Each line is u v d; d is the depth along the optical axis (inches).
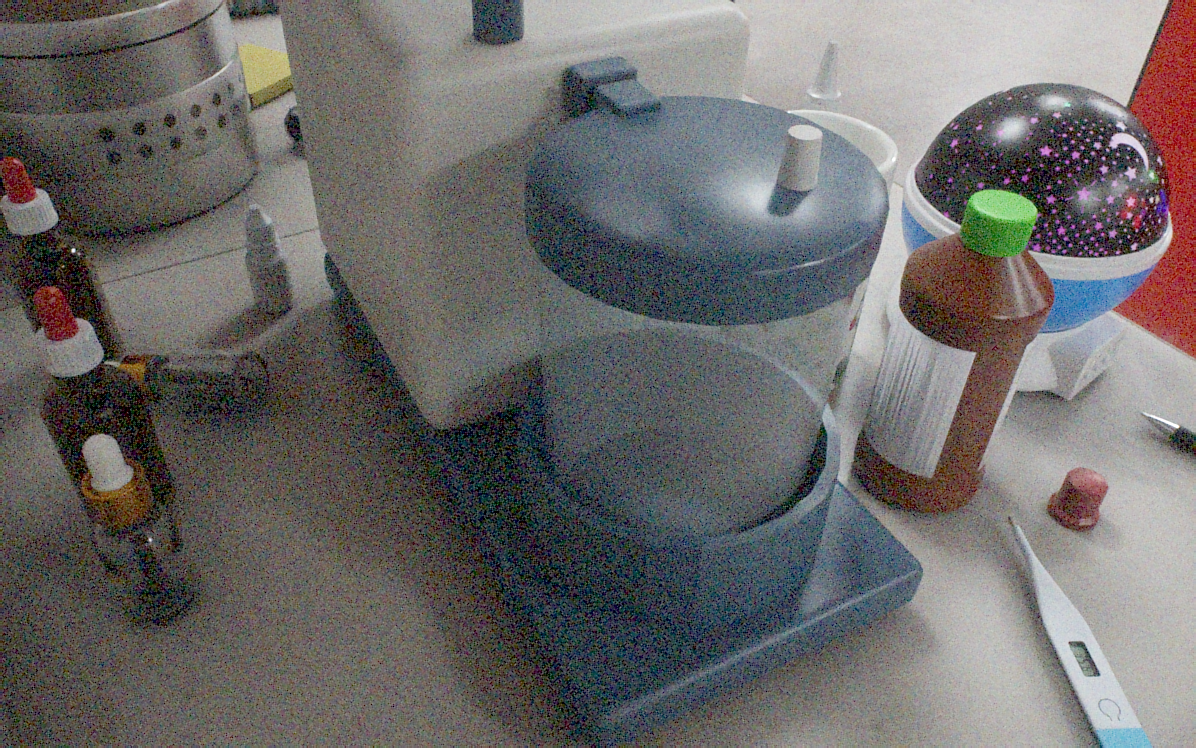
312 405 18.96
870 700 14.32
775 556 13.30
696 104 13.04
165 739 13.48
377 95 13.09
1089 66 128.51
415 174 13.34
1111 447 18.77
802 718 14.05
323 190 18.69
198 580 15.60
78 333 14.34
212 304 21.44
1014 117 17.85
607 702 12.84
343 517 16.74
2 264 22.40
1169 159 46.18
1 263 22.43
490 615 15.26
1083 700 14.05
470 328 15.33
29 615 14.98
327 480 17.41
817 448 14.99
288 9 16.72
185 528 16.44
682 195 11.08
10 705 13.80
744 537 12.83
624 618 13.82
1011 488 17.82
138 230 23.56
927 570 16.26
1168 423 18.89
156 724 13.65
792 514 13.18
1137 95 47.88
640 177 11.39
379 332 17.77
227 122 24.06
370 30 13.43
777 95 117.94
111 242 23.27
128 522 13.55
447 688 14.24
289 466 17.65
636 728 13.08
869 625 15.35
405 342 16.01
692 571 12.93
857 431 18.89
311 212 24.65
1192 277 45.42
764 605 14.00
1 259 22.56
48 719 13.65
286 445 18.07
